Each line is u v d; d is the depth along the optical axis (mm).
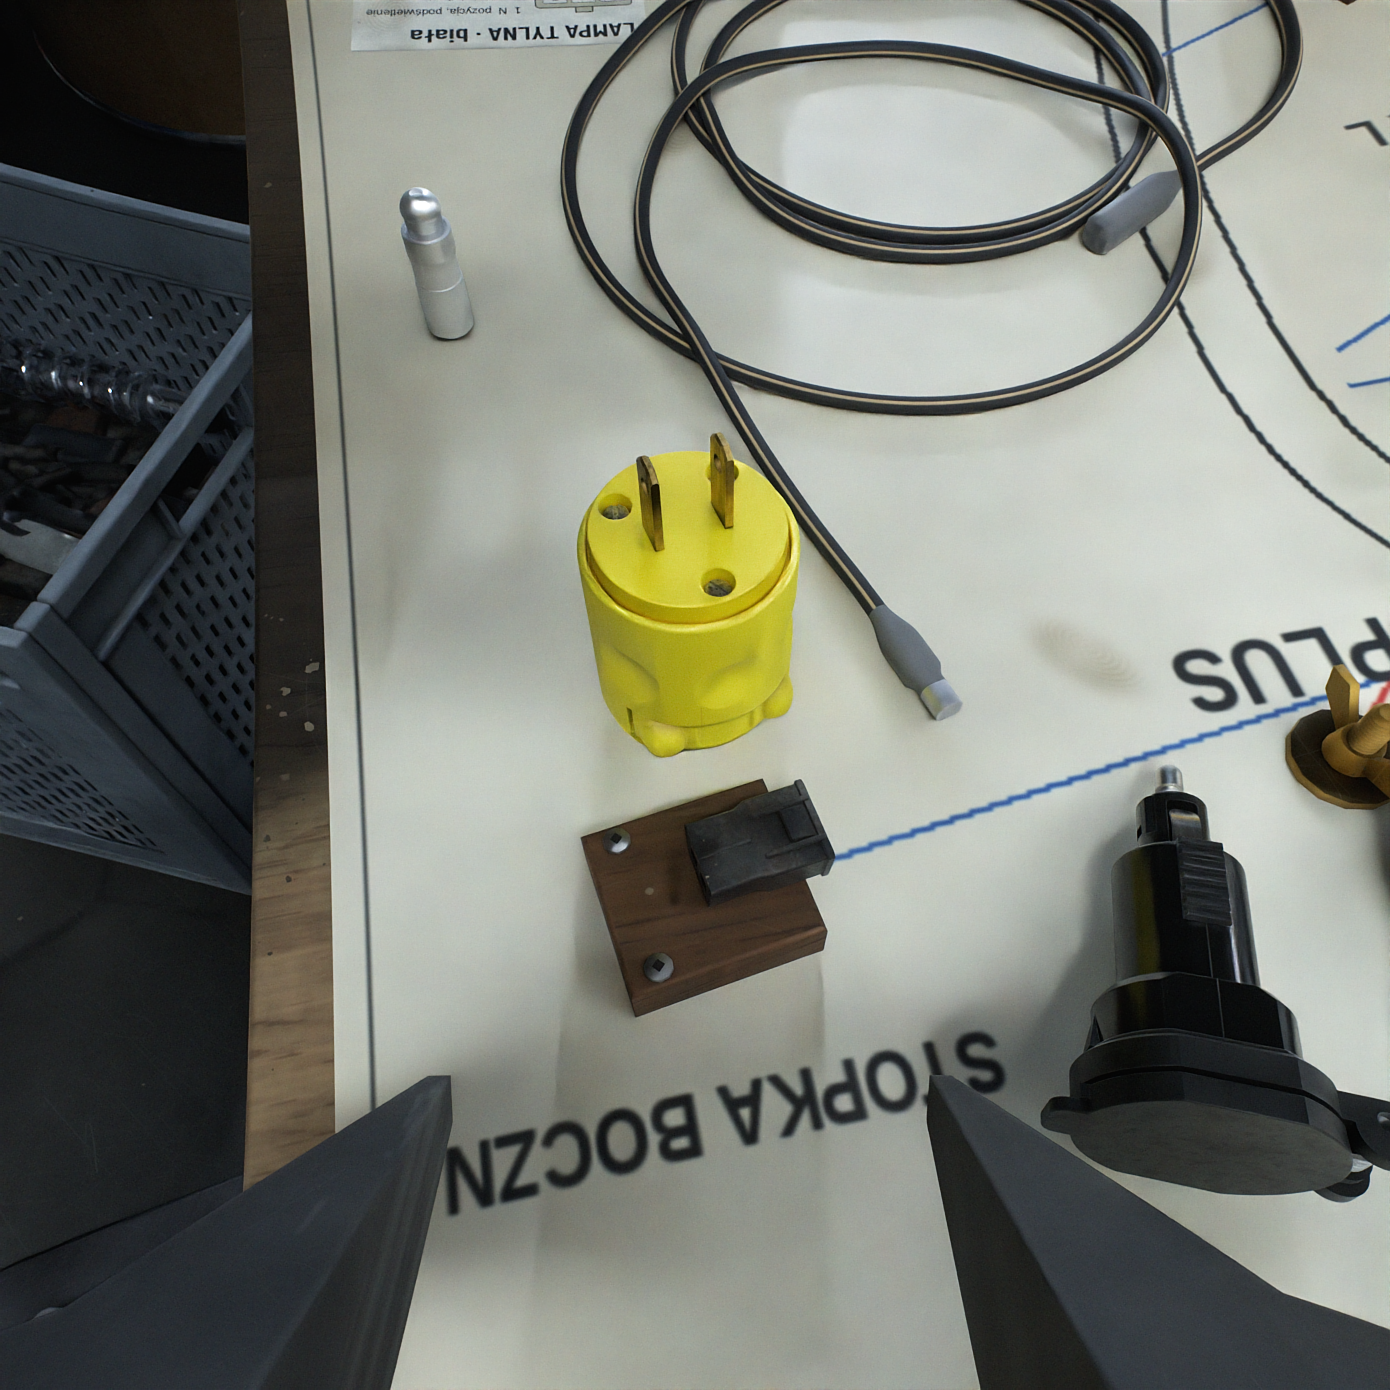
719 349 290
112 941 1043
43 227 964
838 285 302
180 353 1048
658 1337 176
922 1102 193
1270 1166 173
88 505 1018
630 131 337
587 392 282
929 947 207
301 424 276
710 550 189
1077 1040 199
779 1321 177
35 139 1642
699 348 278
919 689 231
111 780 885
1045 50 356
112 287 1001
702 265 307
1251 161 327
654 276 295
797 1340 176
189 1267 88
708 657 192
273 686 237
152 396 1058
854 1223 184
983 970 205
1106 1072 170
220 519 875
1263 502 263
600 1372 174
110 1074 983
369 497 264
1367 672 239
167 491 1068
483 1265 181
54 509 993
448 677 238
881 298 300
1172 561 254
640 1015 200
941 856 217
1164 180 309
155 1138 956
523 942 208
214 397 824
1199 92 344
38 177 930
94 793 938
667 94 346
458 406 279
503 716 233
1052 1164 106
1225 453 271
